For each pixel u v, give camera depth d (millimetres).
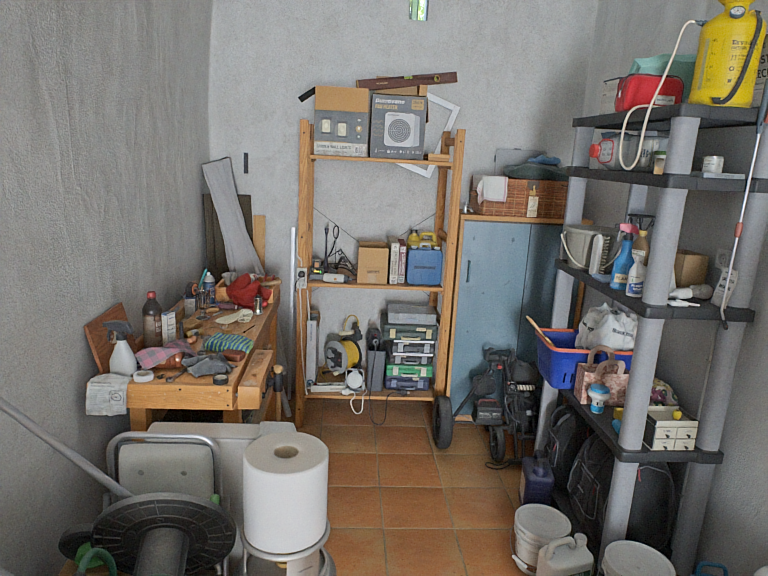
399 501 2732
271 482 1432
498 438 3053
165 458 1744
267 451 1531
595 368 2533
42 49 1560
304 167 3026
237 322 2548
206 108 3357
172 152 2744
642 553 2063
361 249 3204
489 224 3293
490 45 3430
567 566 2046
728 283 1926
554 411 2804
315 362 3417
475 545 2451
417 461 3094
